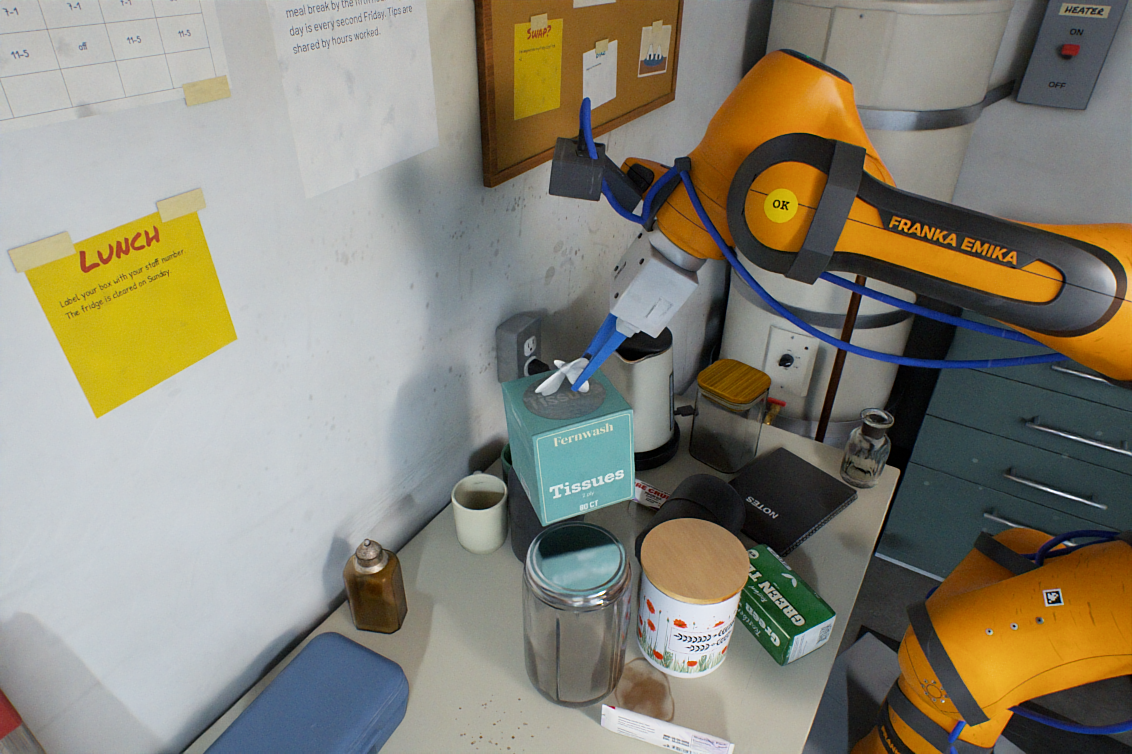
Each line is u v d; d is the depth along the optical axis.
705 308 2.092
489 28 0.908
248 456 0.805
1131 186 1.706
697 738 0.814
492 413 1.234
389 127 0.836
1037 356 0.580
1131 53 1.597
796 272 0.538
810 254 0.517
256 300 0.751
